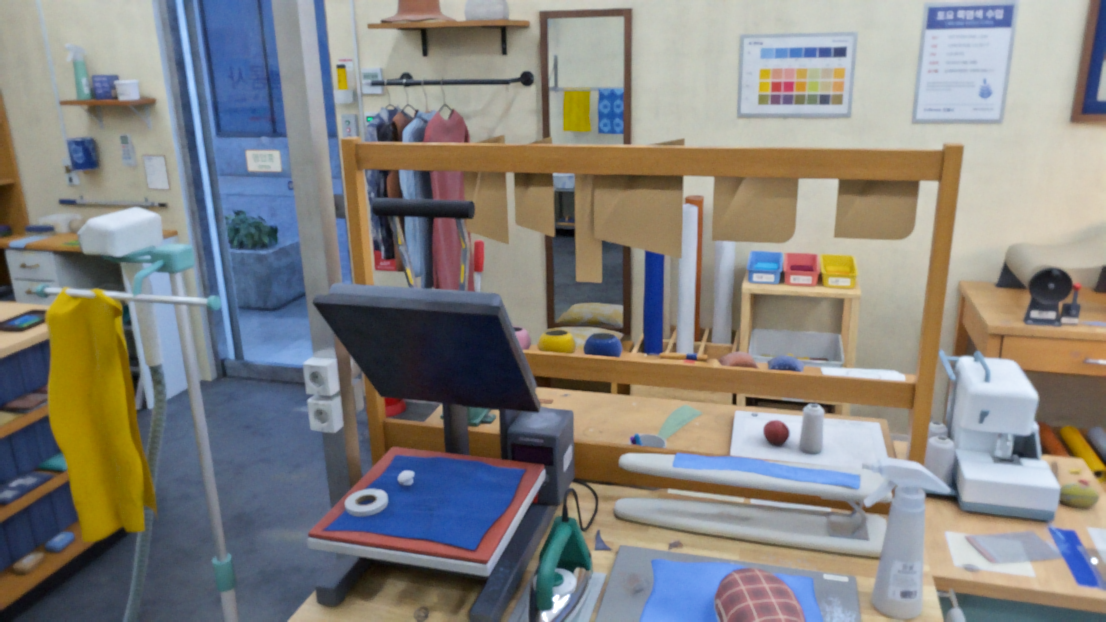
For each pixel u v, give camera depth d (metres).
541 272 3.933
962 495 1.867
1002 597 1.642
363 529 1.380
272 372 4.621
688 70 3.483
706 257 3.698
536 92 3.684
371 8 3.774
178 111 4.265
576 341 3.664
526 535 1.540
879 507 1.684
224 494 3.476
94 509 1.410
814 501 1.718
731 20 3.380
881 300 3.548
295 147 1.736
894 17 3.219
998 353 2.930
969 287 3.330
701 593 1.419
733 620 1.247
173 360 4.457
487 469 1.562
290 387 4.552
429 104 3.835
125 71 4.222
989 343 2.928
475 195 1.763
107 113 4.326
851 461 1.947
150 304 1.399
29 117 4.468
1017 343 2.896
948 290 3.463
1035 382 3.478
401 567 1.529
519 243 3.919
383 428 1.957
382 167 1.748
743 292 3.264
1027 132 3.213
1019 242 3.336
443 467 1.575
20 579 2.782
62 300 1.313
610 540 1.597
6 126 4.496
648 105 3.570
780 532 1.569
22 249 4.235
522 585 1.471
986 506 1.856
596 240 1.720
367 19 3.795
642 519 1.640
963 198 3.343
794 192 1.585
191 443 3.931
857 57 3.295
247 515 3.316
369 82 3.857
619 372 1.757
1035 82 3.156
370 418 1.938
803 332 3.606
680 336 3.468
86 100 4.156
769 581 1.302
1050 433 3.283
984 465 1.898
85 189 4.509
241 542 3.136
